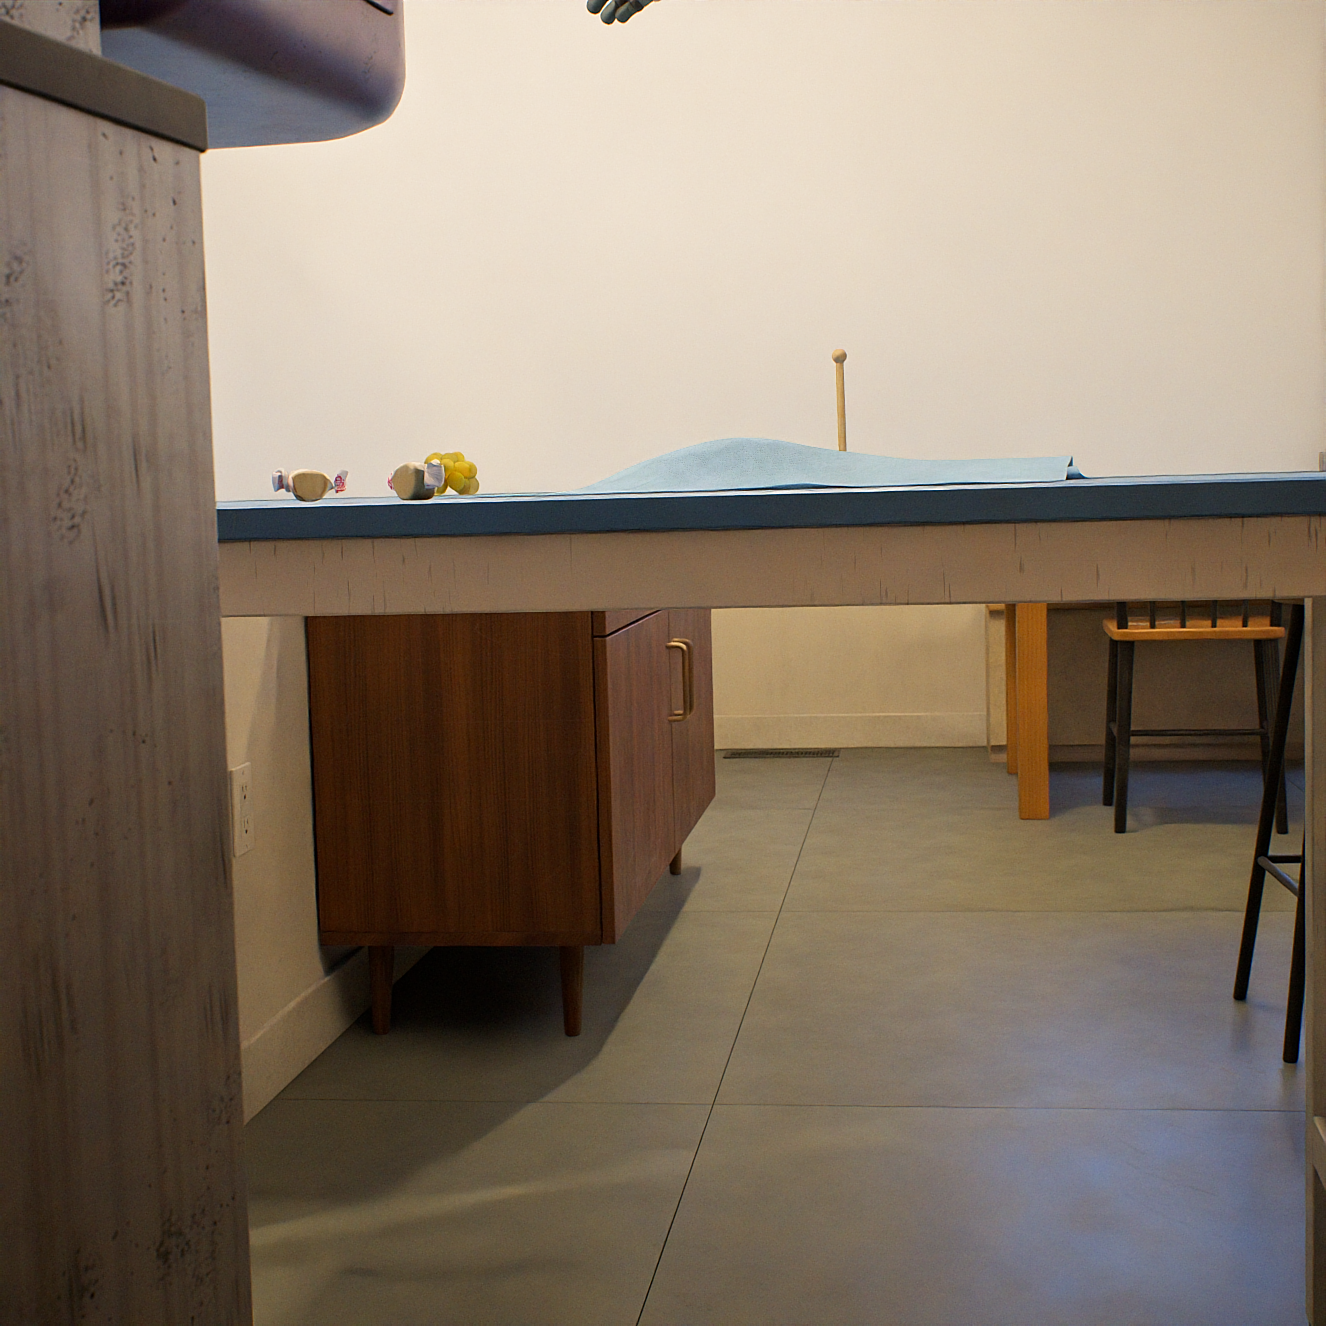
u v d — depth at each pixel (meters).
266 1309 2.041
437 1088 2.779
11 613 0.487
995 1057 2.852
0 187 0.484
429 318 1.976
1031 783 4.793
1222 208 1.850
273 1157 2.508
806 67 1.898
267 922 2.772
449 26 1.949
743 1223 2.241
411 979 3.403
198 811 0.582
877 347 1.910
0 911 0.481
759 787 5.427
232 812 2.636
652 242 1.935
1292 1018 2.785
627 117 1.929
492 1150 2.512
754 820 4.902
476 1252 2.178
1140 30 1.848
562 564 1.138
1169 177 1.855
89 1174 0.520
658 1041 2.982
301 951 2.918
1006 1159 2.426
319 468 2.007
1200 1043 2.893
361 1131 2.601
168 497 0.566
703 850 4.521
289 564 1.164
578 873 2.932
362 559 1.157
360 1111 2.685
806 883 4.119
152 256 0.558
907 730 6.136
